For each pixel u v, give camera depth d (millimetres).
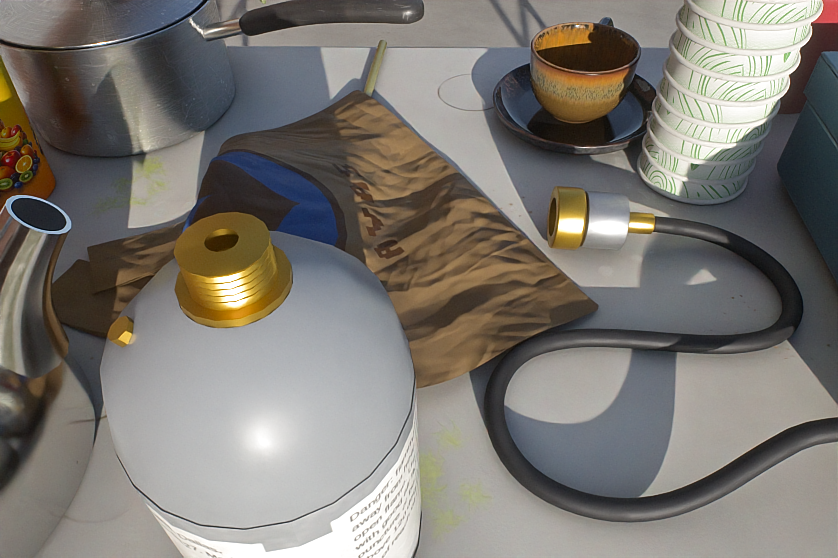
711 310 408
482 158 524
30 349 303
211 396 168
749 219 465
